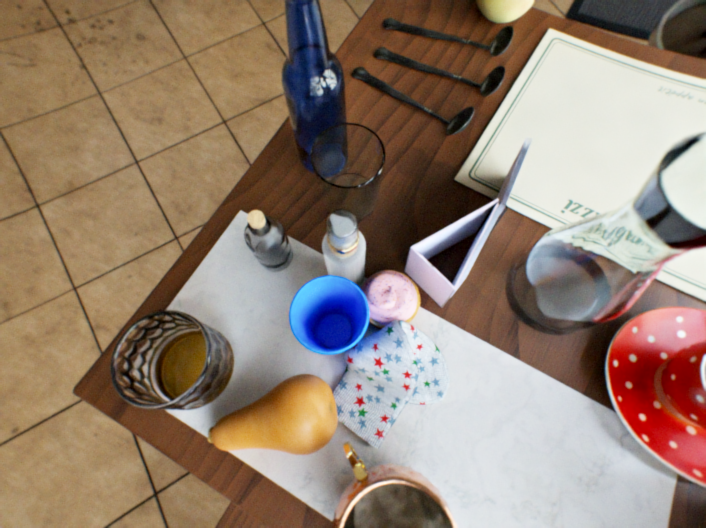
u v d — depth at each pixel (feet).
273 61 4.997
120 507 3.513
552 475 1.334
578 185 1.659
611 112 1.765
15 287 4.125
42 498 3.555
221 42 5.101
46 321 4.014
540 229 1.615
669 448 1.330
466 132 1.762
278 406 1.213
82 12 5.215
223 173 4.519
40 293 4.103
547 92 1.803
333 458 1.353
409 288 1.367
